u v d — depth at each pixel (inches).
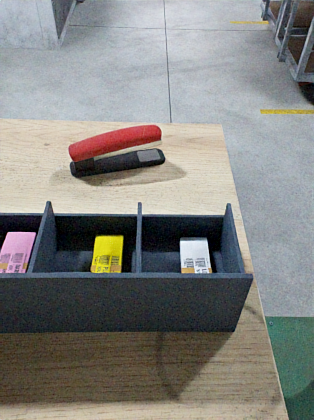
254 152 81.81
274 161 79.90
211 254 18.91
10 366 15.22
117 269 17.32
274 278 59.72
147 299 14.46
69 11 125.53
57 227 18.89
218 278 13.55
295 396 47.62
